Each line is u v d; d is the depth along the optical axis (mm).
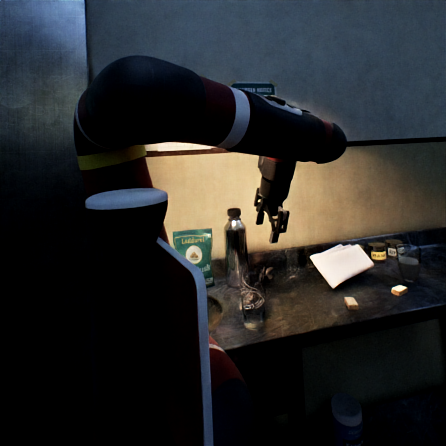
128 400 270
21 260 881
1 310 861
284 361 796
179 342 230
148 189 324
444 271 1145
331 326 832
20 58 900
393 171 1425
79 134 427
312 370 1293
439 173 1487
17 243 879
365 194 1385
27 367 876
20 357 872
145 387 276
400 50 1459
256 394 775
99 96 320
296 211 1302
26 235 887
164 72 329
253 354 774
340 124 1367
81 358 922
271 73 1298
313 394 1290
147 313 280
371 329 856
